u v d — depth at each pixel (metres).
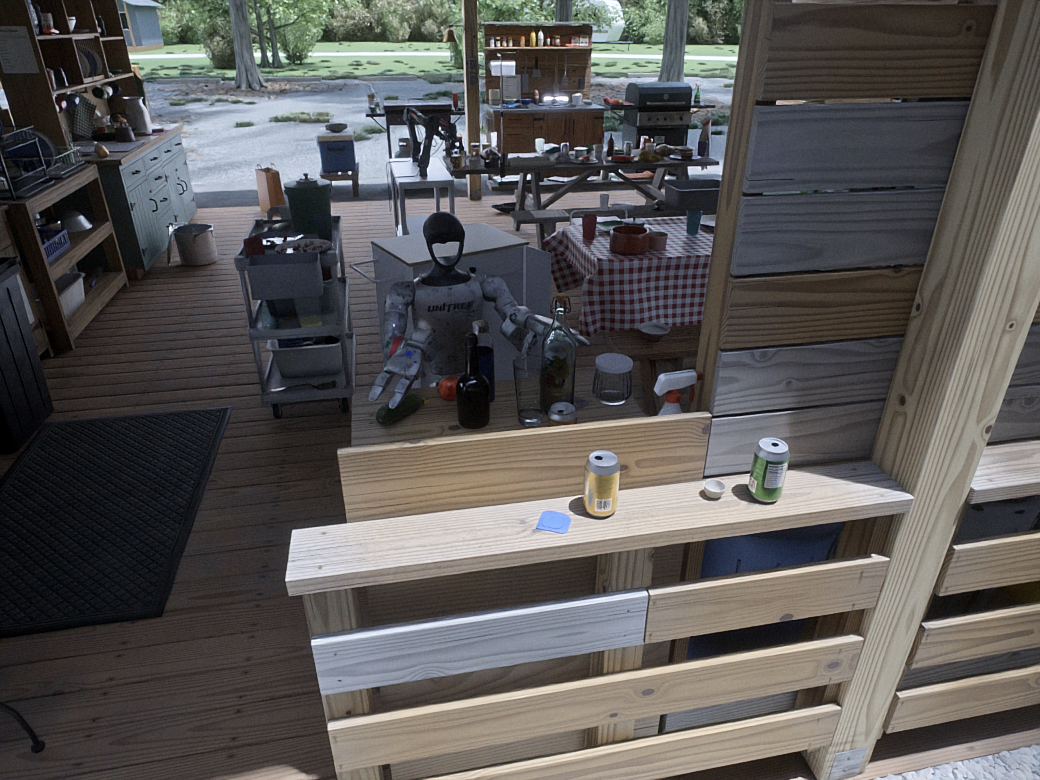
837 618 1.654
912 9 1.119
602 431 1.382
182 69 27.640
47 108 4.815
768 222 1.243
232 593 2.492
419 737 1.475
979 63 1.183
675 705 1.596
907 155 1.235
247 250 3.187
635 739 1.658
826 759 1.828
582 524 1.342
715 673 1.571
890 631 1.626
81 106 5.694
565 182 6.632
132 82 6.507
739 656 1.576
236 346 4.370
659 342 3.355
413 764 1.735
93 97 6.213
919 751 1.958
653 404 3.549
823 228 1.270
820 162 1.209
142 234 5.442
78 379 3.967
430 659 1.375
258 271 3.001
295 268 3.026
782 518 1.372
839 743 1.804
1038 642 1.769
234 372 4.048
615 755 1.639
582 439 1.381
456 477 1.364
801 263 1.294
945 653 1.711
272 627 2.354
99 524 2.821
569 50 8.349
